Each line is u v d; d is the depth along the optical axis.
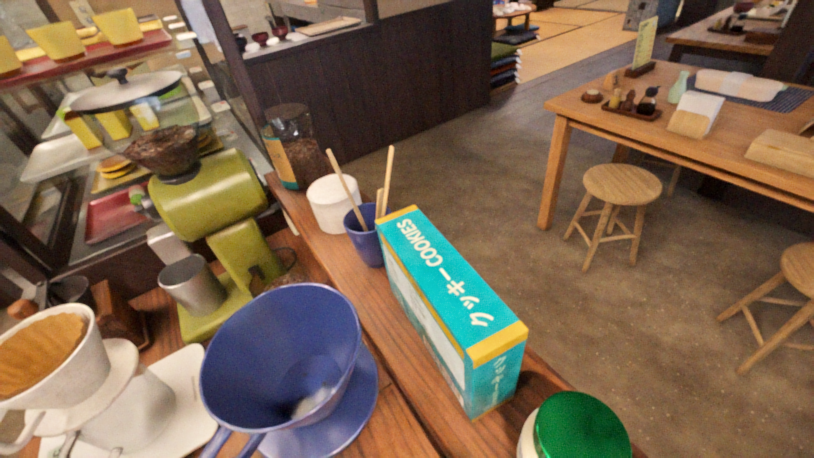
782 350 1.275
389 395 0.285
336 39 2.221
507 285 1.663
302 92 2.279
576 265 1.702
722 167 1.039
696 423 1.137
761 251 1.625
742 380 1.217
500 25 5.589
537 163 2.423
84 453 0.435
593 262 1.703
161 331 0.592
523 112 3.063
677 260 1.648
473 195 2.235
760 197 1.899
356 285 0.422
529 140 2.678
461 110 3.121
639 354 1.335
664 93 1.403
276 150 0.548
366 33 2.305
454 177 2.418
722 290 1.497
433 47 2.637
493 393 0.270
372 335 0.367
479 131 2.891
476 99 3.151
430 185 2.380
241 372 0.265
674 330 1.389
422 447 0.253
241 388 0.257
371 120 2.670
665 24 4.511
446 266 0.279
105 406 0.364
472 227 2.005
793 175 0.932
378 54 2.428
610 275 1.632
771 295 1.448
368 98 2.561
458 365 0.255
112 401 0.369
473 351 0.222
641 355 1.331
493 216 2.056
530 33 4.749
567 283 1.628
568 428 0.210
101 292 0.541
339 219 0.480
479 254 1.839
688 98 1.097
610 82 1.467
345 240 0.487
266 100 2.182
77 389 0.351
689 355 1.307
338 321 0.284
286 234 0.752
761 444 1.070
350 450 0.257
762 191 1.027
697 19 4.250
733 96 1.309
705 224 1.799
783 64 1.463
